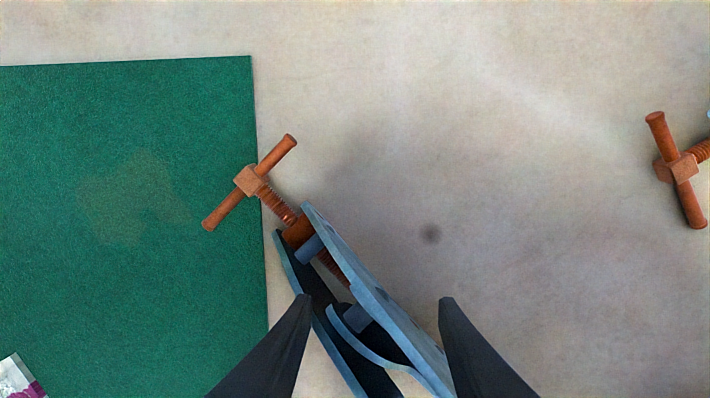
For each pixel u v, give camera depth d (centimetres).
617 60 18.2
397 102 18.9
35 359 21.4
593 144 18.8
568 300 19.9
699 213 18.2
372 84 18.8
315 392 21.2
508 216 19.4
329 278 20.3
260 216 19.7
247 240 19.9
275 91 19.1
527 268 19.8
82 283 20.6
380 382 13.4
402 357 17.5
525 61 18.4
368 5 18.3
